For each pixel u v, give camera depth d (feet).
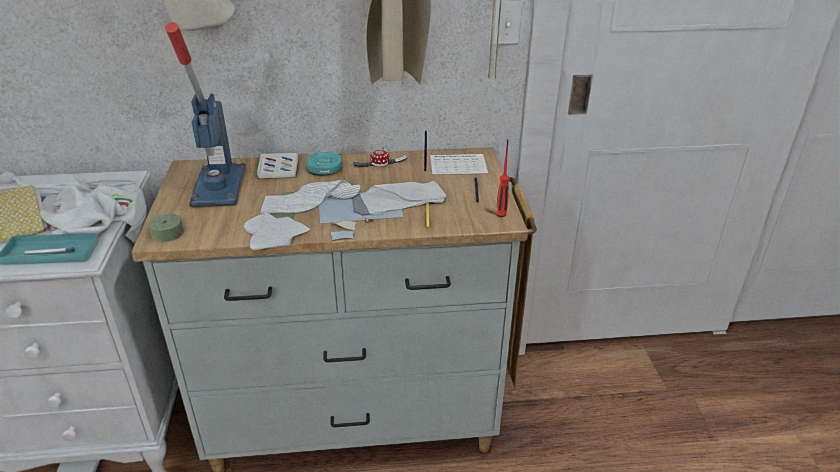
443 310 5.526
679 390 7.457
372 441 6.366
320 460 6.639
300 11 5.466
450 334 5.687
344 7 5.486
